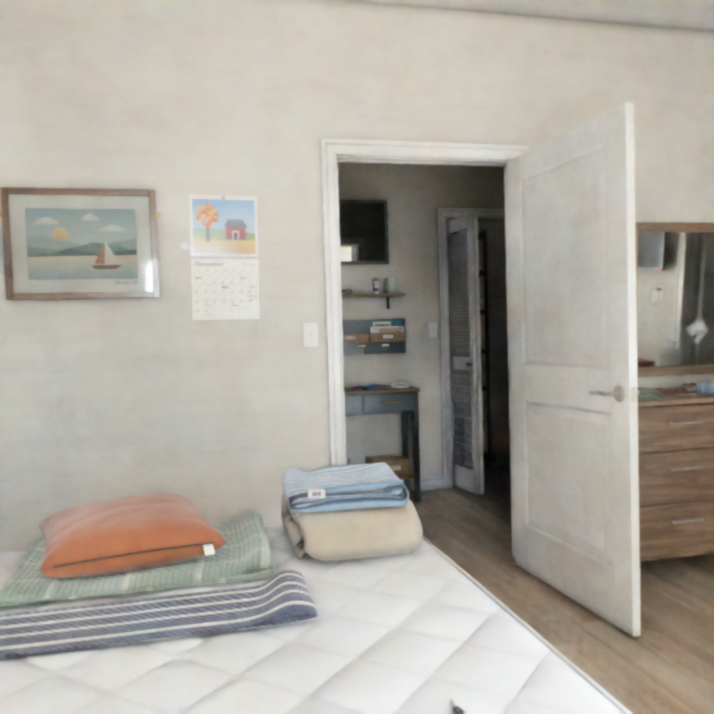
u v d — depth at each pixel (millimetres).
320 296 3256
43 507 3003
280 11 3167
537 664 1235
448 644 1321
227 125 3130
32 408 2979
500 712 1081
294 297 3227
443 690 1149
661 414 3138
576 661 2510
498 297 6477
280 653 1304
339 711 1096
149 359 3085
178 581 1643
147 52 3039
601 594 2847
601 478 2819
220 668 1257
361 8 3255
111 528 1671
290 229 3212
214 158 3121
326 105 3232
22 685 1212
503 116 3440
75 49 2970
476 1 3276
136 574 1683
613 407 2723
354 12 3247
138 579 1650
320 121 3228
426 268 5173
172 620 1442
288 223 3209
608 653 2563
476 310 4940
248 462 3203
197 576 1665
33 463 2987
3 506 2965
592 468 2875
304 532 1827
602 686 2332
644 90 3619
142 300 3070
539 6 3347
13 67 2916
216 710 1109
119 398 3061
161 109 3061
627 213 2600
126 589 1612
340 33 3235
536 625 2822
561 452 3089
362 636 1363
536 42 3468
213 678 1216
